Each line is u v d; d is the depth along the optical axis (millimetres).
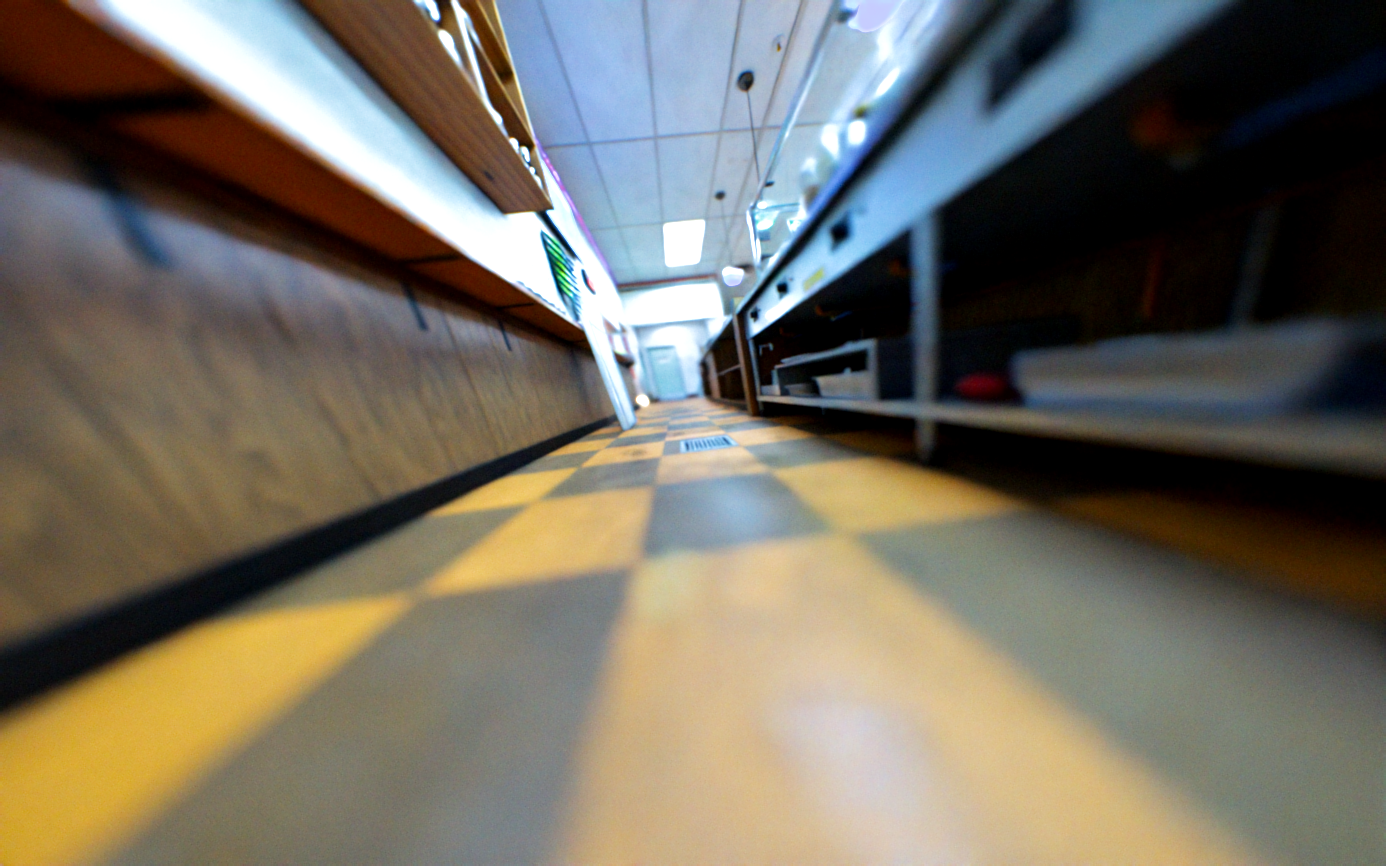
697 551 376
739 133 2434
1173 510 341
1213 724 154
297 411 485
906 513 408
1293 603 213
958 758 153
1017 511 379
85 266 331
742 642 236
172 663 291
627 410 2010
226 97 346
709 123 2309
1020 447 625
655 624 266
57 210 322
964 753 154
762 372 1683
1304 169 471
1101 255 700
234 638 317
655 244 4075
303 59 639
